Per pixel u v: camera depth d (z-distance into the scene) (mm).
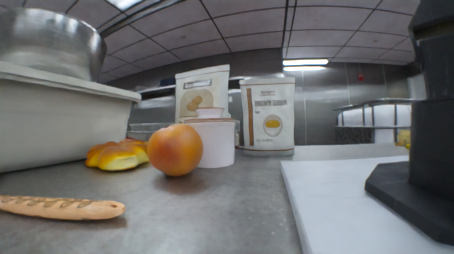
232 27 2262
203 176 228
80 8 1391
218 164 276
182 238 89
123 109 396
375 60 2814
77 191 135
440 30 59
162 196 154
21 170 154
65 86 213
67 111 237
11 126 131
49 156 202
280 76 2917
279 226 99
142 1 1619
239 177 221
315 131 3528
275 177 212
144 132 2947
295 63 3482
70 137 249
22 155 150
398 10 1169
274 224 103
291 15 1871
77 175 188
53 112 207
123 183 182
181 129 211
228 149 288
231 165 294
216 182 202
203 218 115
